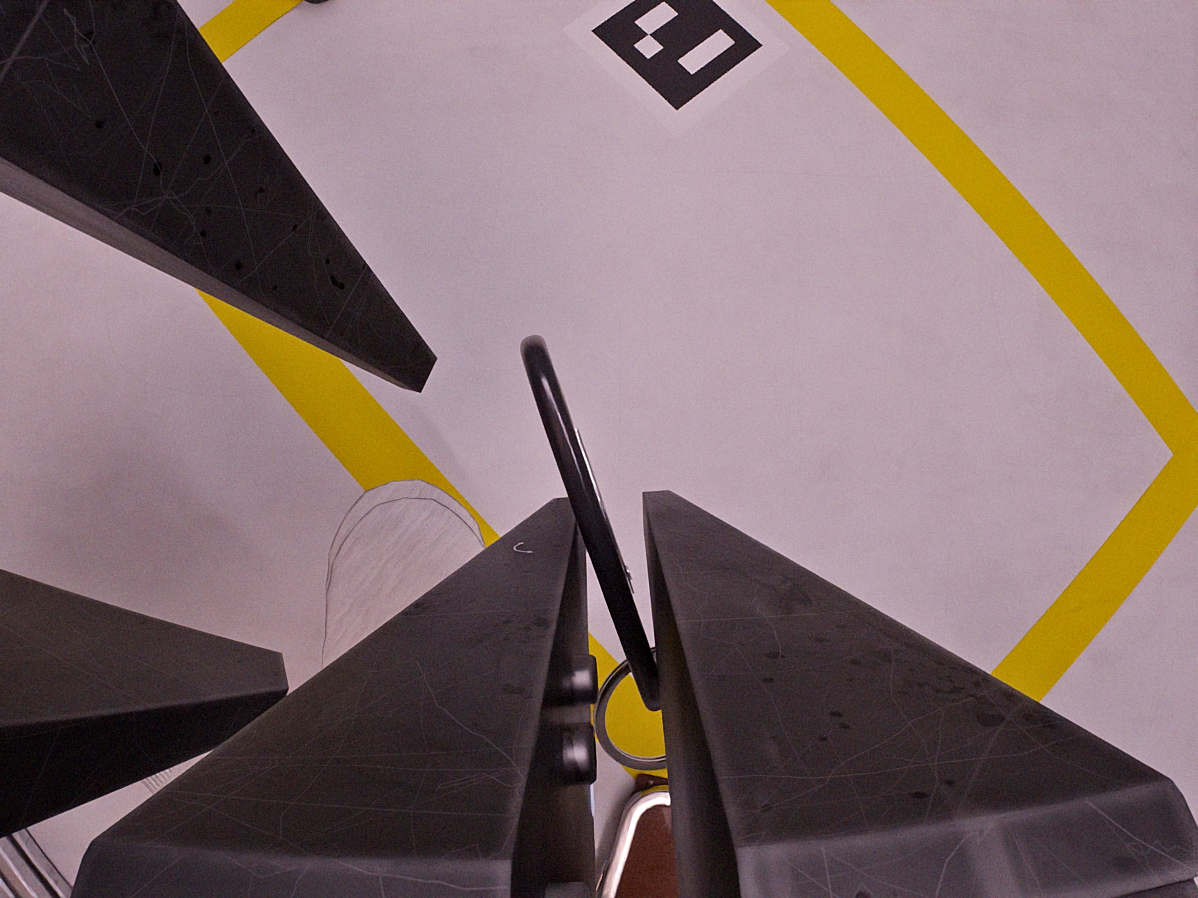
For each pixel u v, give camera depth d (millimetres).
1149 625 293
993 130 316
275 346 290
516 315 296
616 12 313
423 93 305
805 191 307
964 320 304
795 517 292
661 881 254
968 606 291
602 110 308
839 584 289
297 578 280
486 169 302
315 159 300
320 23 307
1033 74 322
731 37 314
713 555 78
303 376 289
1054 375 304
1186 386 307
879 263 305
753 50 314
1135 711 289
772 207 306
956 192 311
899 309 303
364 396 289
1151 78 327
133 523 279
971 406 300
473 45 309
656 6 315
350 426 288
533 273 298
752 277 302
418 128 303
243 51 304
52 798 50
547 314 296
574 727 60
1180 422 305
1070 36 326
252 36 305
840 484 294
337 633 274
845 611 58
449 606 67
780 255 304
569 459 93
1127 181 318
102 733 54
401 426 289
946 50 320
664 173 305
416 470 287
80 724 51
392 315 71
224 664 76
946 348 303
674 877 254
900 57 318
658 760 117
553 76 308
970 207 311
